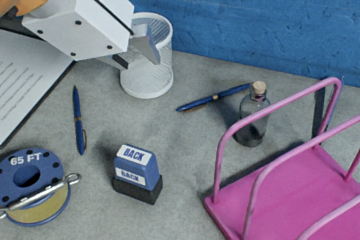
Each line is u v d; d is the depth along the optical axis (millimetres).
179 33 660
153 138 562
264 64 654
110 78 641
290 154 353
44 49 681
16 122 575
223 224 458
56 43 435
